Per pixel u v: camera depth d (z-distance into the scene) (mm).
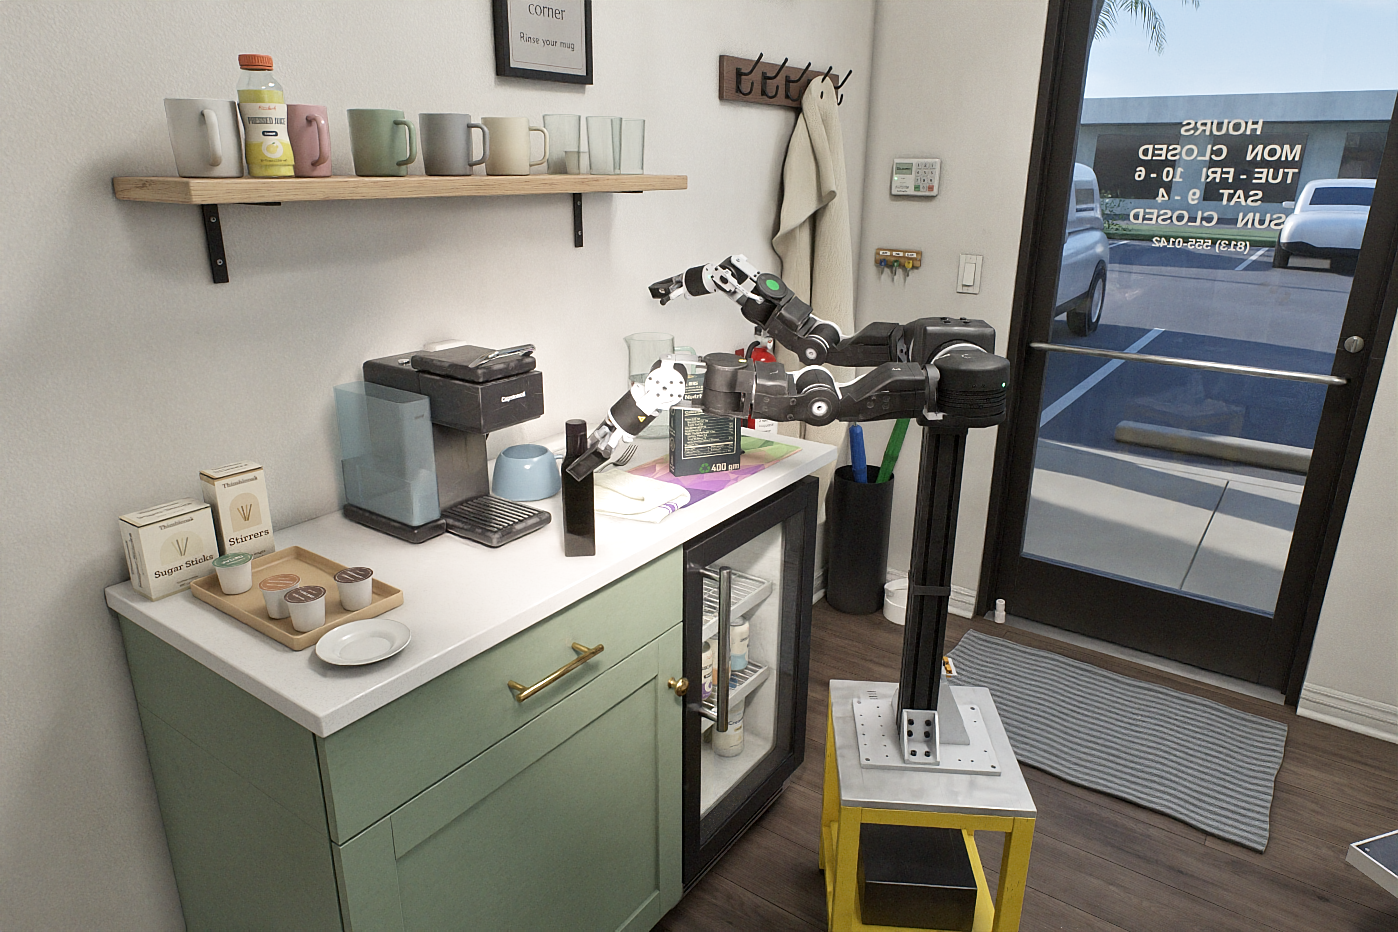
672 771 1651
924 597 1532
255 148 1162
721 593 1573
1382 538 2354
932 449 1447
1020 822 1478
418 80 1513
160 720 1286
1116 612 2876
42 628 1206
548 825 1389
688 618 1595
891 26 2750
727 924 1829
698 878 1892
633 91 1949
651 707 1566
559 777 1389
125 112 1170
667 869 1706
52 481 1182
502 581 1288
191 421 1314
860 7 2687
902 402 1261
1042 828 2103
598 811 1494
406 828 1136
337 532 1450
